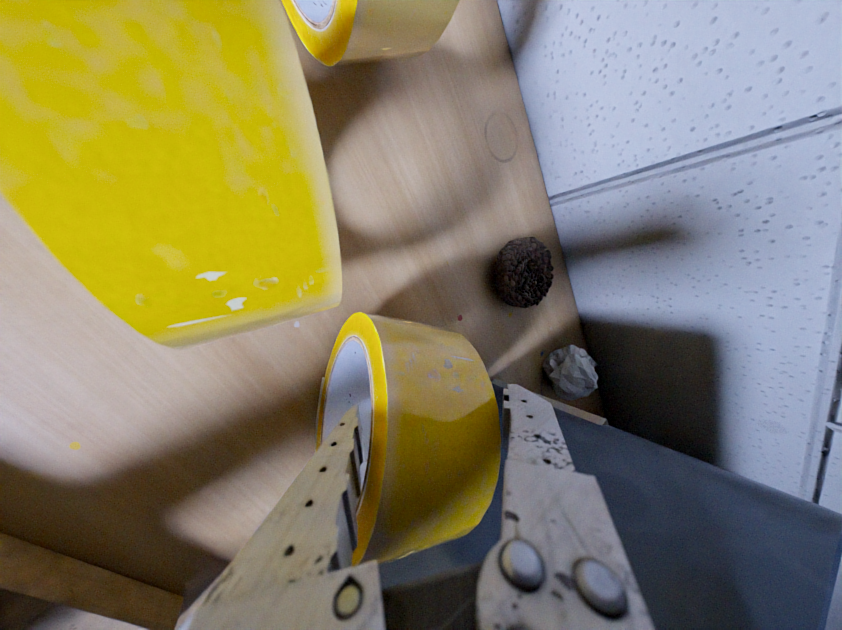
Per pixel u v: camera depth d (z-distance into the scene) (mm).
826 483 202
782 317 170
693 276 194
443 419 88
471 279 211
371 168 162
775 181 142
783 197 143
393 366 88
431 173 182
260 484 154
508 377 247
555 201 243
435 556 132
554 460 67
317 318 158
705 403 240
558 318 274
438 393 91
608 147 190
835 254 141
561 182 229
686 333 219
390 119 164
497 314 230
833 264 143
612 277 241
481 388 103
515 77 208
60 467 114
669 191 178
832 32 110
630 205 200
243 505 151
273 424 153
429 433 84
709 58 137
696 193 168
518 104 212
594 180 209
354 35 101
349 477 73
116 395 119
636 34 151
